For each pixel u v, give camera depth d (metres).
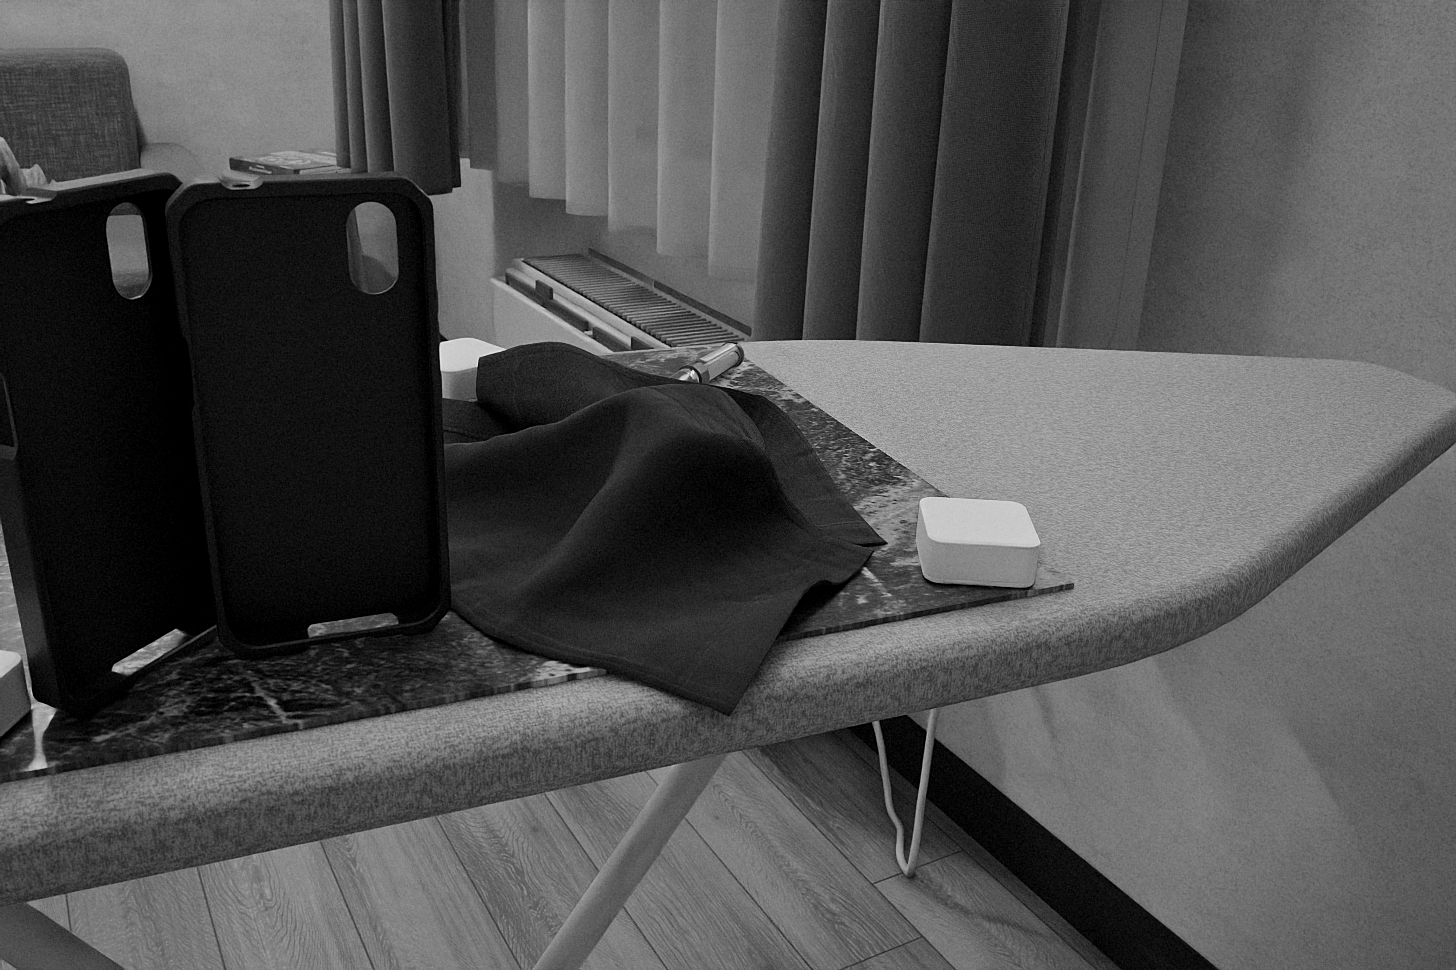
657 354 0.749
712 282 2.145
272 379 0.392
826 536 0.509
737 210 1.725
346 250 0.387
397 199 0.387
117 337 0.376
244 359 0.386
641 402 0.508
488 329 3.191
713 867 1.665
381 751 0.376
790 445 0.587
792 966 1.505
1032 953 1.541
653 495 0.471
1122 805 1.481
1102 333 1.191
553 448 0.512
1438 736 1.117
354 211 3.447
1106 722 1.483
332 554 0.421
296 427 0.400
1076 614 0.475
